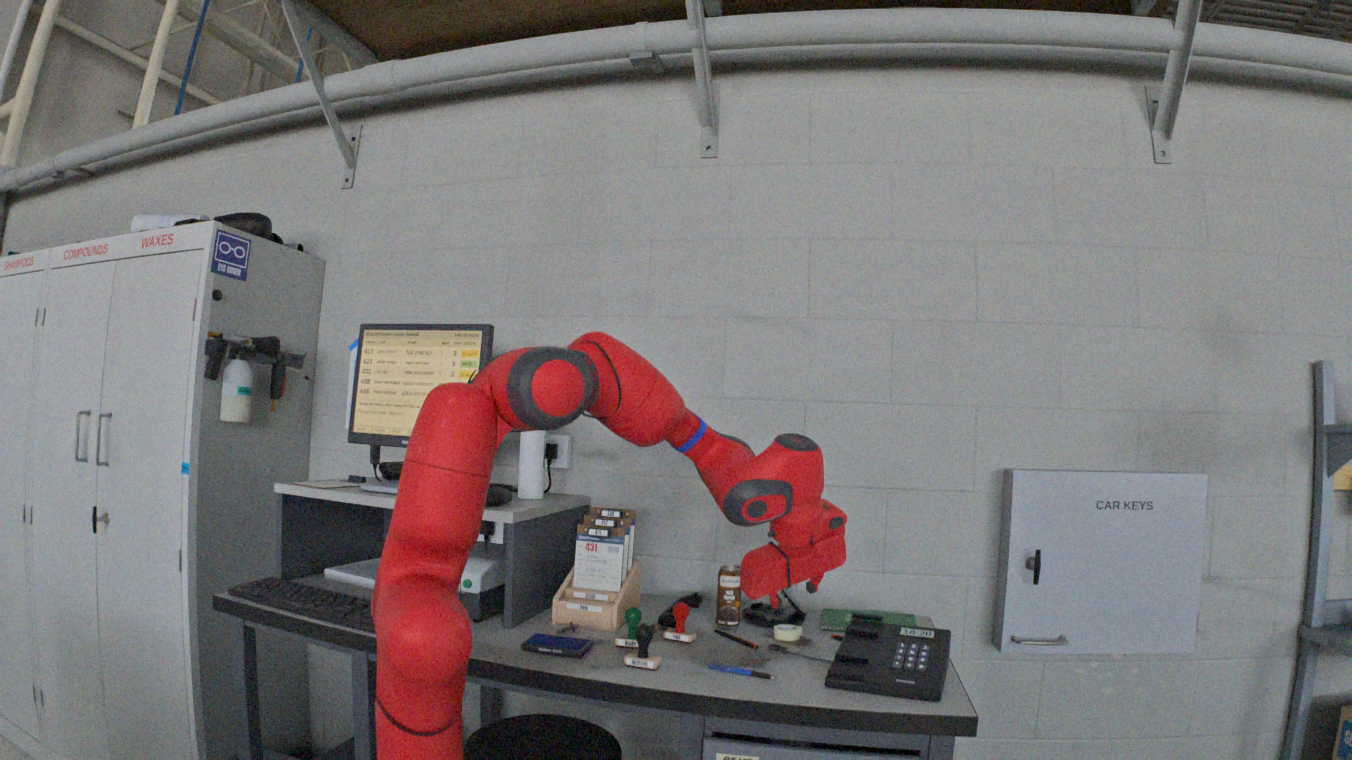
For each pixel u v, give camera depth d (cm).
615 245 177.4
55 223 245.7
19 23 303.5
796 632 132.0
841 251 163.8
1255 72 141.1
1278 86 139.3
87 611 159.2
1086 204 150.6
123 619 154.6
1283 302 136.6
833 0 171.6
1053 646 136.0
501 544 174.9
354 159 200.0
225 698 157.0
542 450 156.9
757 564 109.6
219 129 219.8
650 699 103.0
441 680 69.7
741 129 172.2
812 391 162.7
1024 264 153.2
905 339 158.6
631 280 175.6
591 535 143.7
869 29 146.8
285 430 185.3
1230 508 136.5
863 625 119.9
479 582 131.4
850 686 103.5
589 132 182.3
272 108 189.3
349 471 191.5
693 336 170.6
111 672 155.2
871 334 160.6
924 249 159.2
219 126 197.9
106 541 158.1
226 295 161.8
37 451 170.4
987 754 145.1
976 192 157.2
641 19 186.9
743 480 102.4
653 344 172.8
